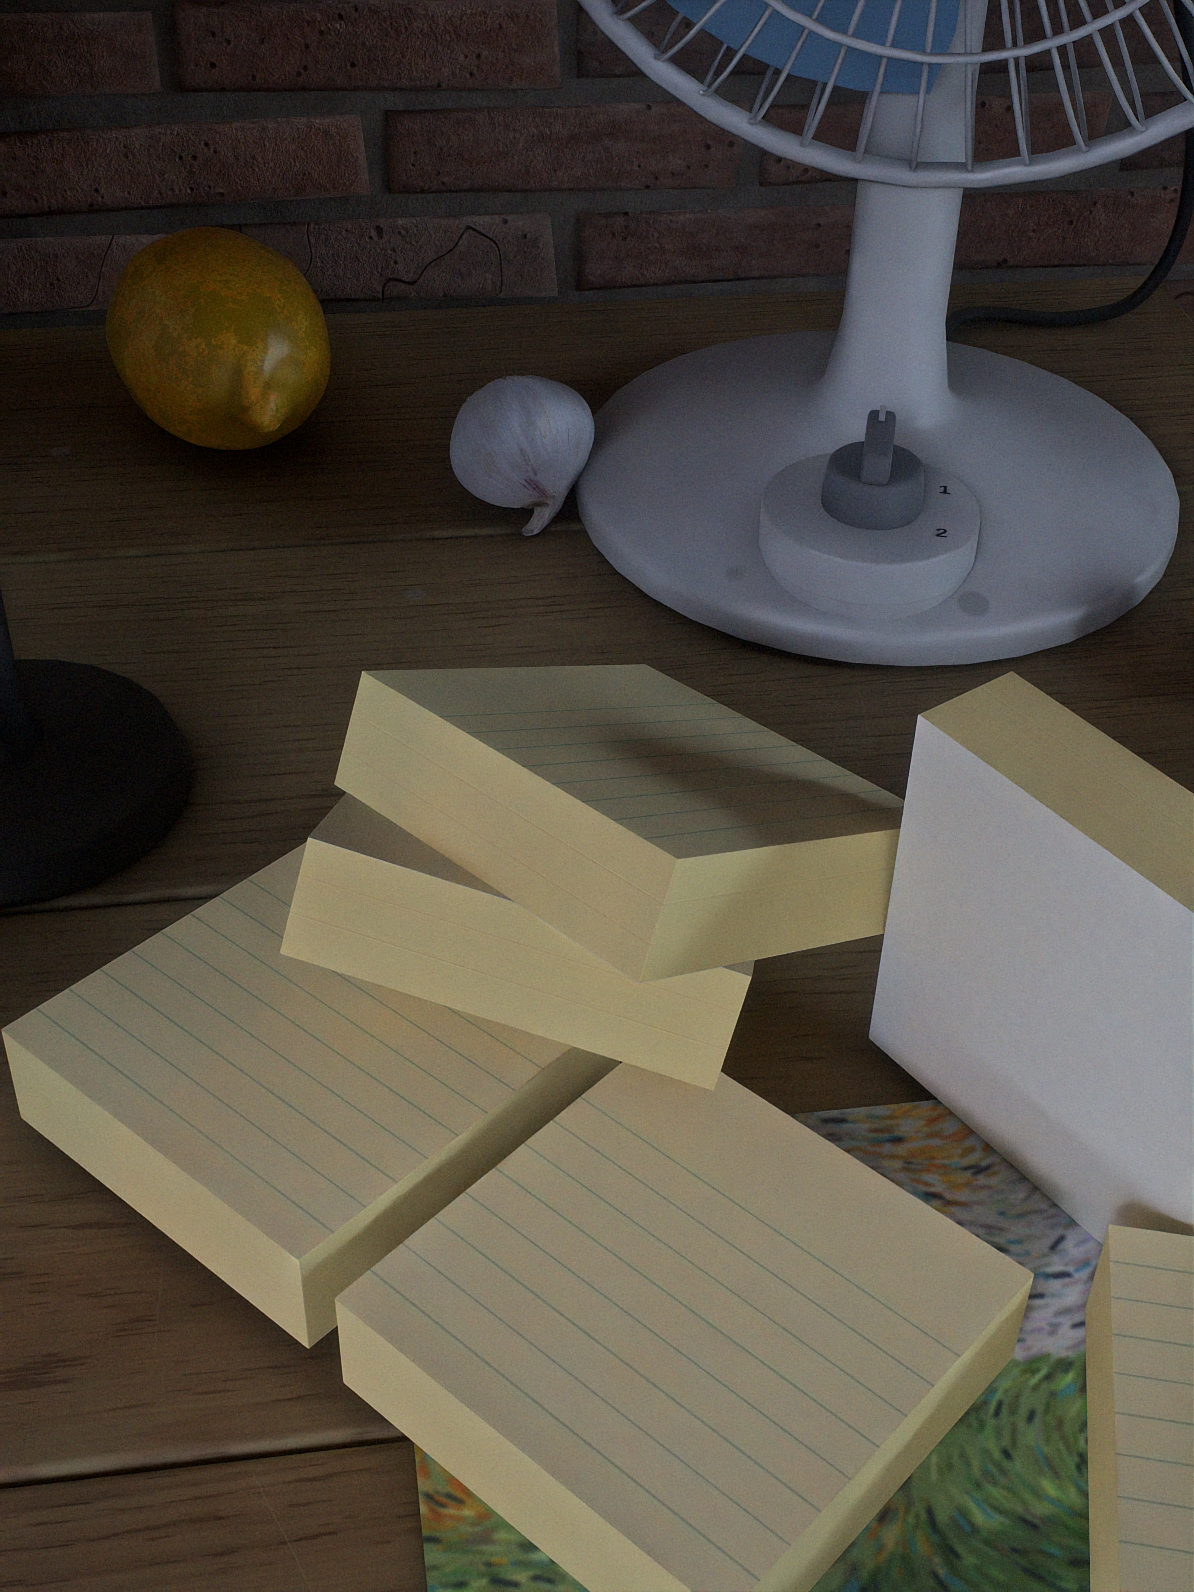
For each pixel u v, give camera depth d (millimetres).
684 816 433
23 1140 479
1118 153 582
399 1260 415
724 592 640
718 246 850
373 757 466
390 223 823
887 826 467
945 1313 407
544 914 433
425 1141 438
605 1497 374
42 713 576
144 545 681
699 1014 441
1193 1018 404
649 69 589
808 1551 378
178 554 678
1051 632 637
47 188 791
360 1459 416
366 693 466
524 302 856
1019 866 432
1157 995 410
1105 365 797
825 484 634
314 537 688
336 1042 462
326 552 680
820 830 450
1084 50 819
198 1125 441
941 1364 398
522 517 700
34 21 752
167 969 481
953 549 622
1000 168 591
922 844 457
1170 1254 420
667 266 852
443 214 826
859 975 529
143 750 571
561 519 700
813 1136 443
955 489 650
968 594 635
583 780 437
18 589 659
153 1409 424
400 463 727
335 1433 421
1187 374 793
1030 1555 398
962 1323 406
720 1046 442
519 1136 461
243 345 683
